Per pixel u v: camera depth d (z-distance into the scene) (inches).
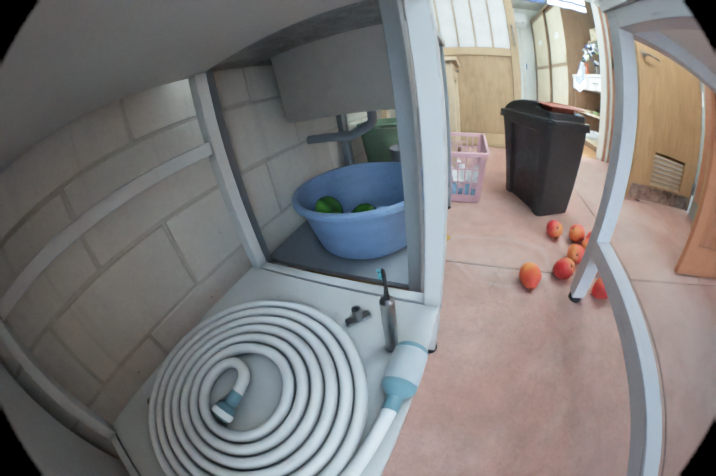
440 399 17.23
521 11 107.19
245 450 9.16
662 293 15.39
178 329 20.05
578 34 57.55
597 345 15.83
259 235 28.24
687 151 17.87
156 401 11.25
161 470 6.94
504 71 60.46
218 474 7.55
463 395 17.02
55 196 8.00
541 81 117.74
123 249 14.81
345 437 10.11
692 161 17.45
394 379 11.51
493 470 10.68
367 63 19.95
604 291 18.77
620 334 10.18
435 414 16.17
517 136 38.52
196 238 22.18
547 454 9.91
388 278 24.66
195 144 20.45
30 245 5.78
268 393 13.21
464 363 19.62
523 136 36.45
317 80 22.74
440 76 9.62
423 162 12.33
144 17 3.75
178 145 18.68
